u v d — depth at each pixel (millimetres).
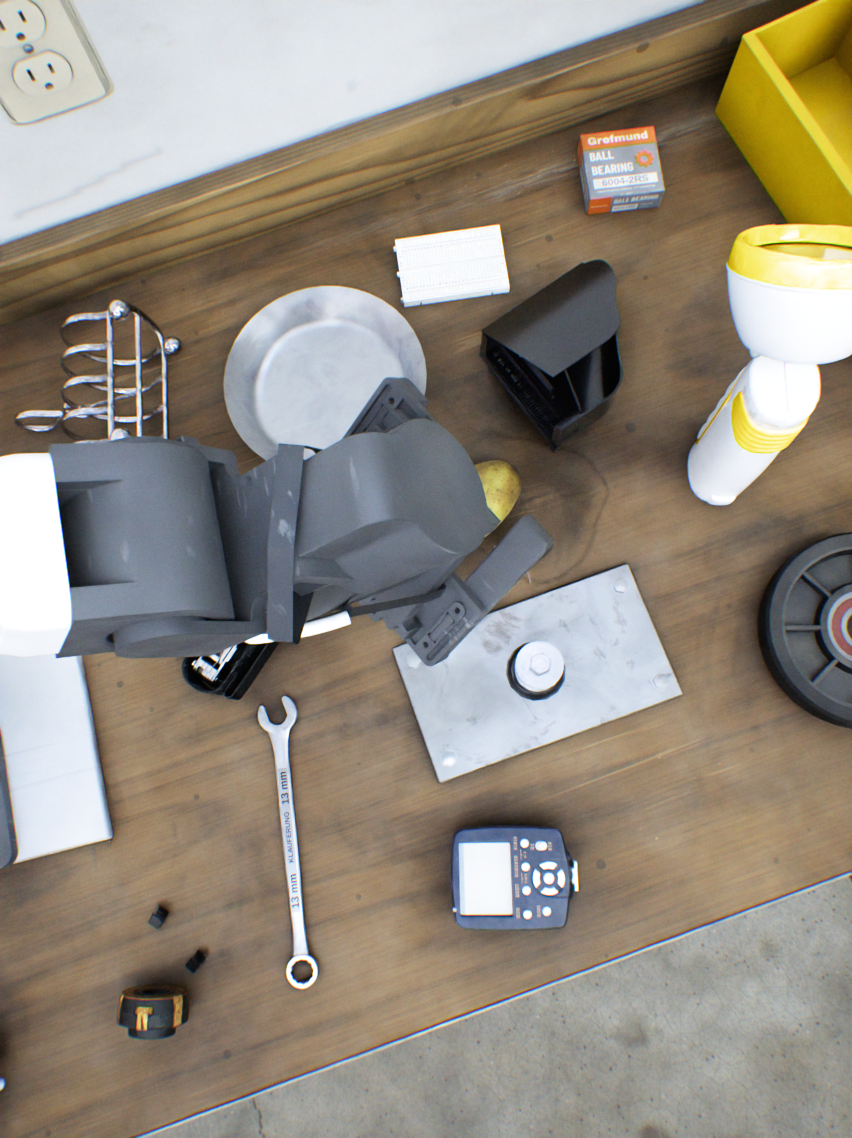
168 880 656
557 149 768
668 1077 1423
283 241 763
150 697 685
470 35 670
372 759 666
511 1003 1458
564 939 633
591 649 667
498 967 631
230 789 667
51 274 720
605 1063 1432
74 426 737
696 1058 1427
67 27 548
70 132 629
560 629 672
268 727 670
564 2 671
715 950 1459
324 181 728
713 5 709
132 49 585
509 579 485
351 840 655
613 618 671
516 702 662
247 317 750
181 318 753
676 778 652
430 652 517
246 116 669
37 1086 630
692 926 630
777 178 728
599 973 1461
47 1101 628
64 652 365
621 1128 1411
